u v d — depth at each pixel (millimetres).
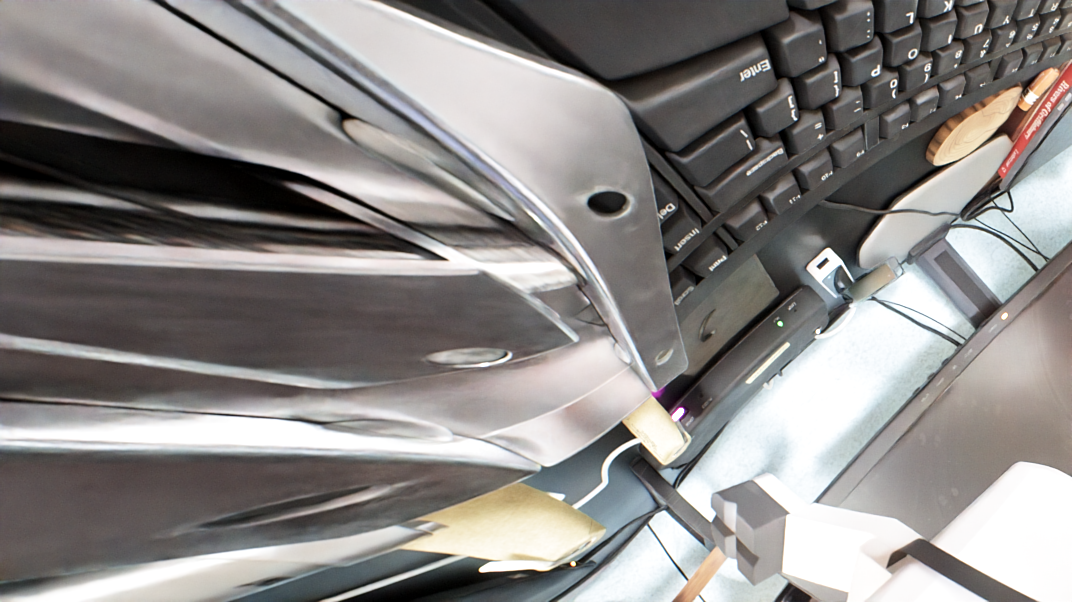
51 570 60
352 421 70
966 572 61
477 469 75
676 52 56
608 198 68
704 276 123
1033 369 453
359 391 66
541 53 50
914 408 376
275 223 51
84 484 53
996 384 428
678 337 112
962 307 520
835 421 570
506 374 76
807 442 550
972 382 412
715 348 230
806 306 293
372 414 70
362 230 53
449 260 51
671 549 441
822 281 283
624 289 72
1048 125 349
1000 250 702
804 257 259
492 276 54
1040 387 459
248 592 93
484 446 81
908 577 58
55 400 57
